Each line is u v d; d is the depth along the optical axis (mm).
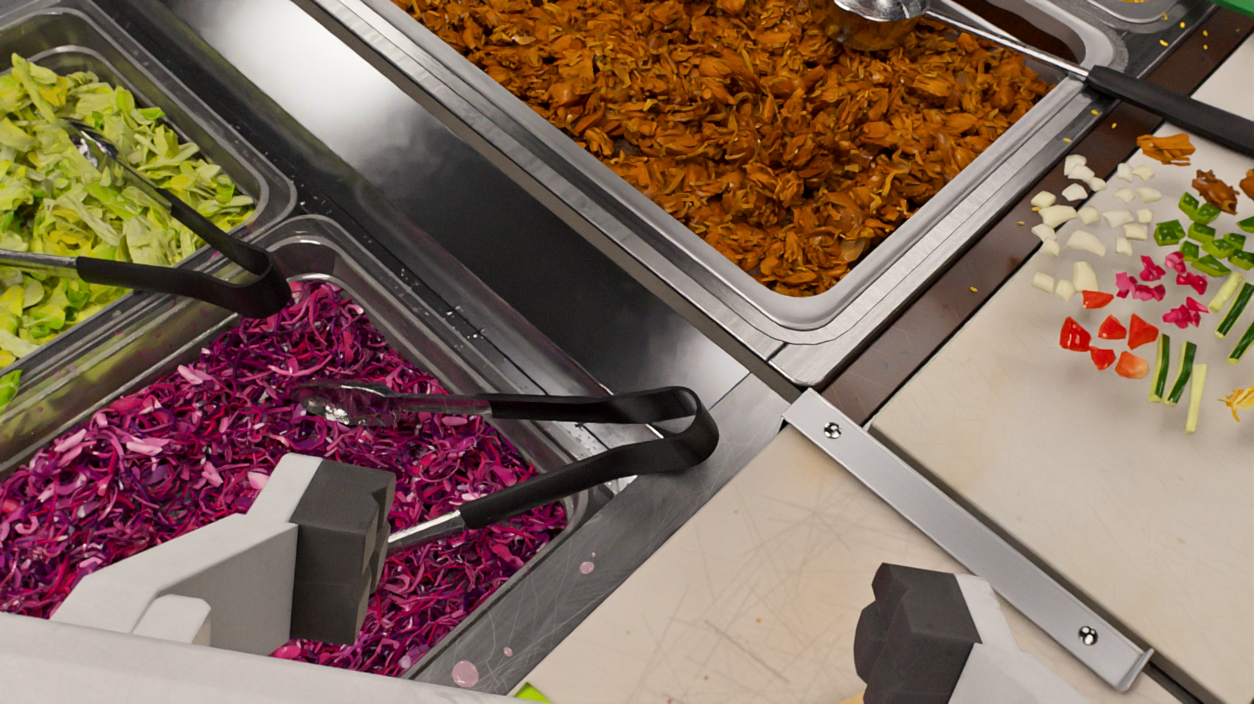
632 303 530
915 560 446
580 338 516
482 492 538
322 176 610
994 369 518
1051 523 474
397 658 493
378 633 516
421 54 619
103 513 533
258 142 645
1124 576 462
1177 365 526
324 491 134
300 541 128
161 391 590
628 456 463
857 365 529
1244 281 560
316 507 130
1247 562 469
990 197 584
